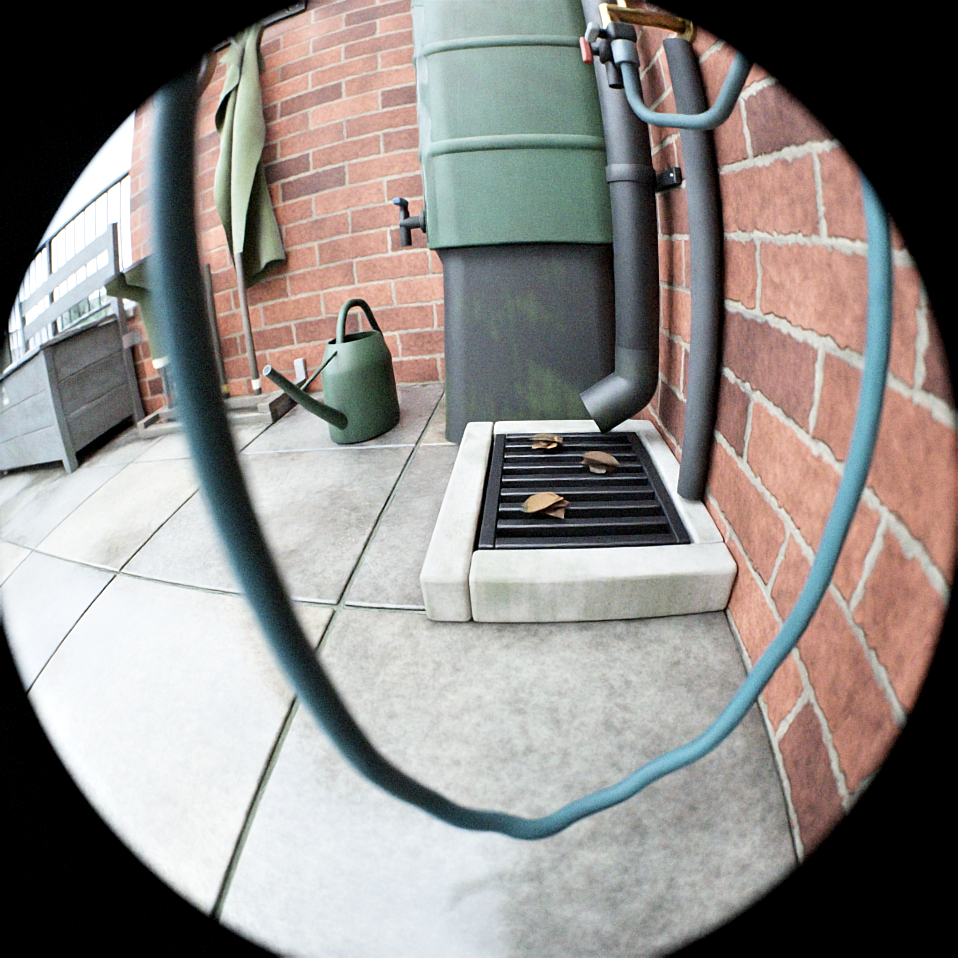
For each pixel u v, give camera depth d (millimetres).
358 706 377
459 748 335
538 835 207
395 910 202
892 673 147
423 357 1274
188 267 74
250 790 285
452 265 764
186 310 77
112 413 1232
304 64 847
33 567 558
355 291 1201
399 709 374
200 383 85
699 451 482
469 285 769
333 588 533
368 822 271
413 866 238
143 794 248
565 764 312
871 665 172
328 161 1019
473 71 553
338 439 936
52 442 986
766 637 334
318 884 215
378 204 1079
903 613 149
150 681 377
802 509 288
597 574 428
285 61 834
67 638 409
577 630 446
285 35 776
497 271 754
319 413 823
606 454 621
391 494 742
